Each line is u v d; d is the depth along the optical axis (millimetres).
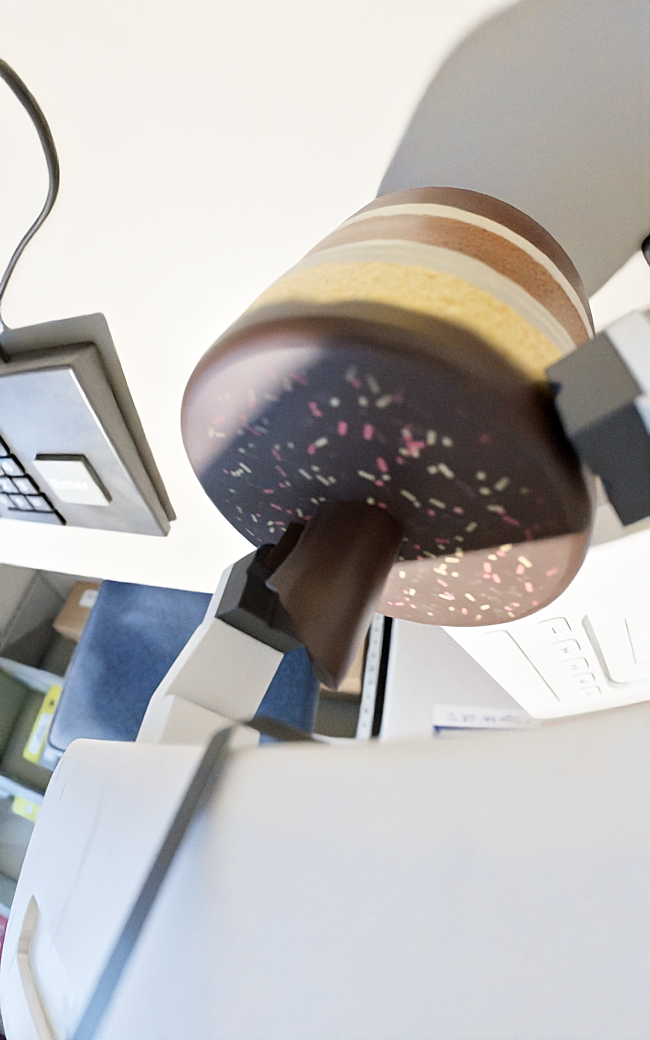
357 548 72
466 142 101
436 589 91
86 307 174
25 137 110
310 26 79
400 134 104
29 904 64
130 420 227
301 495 84
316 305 53
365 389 56
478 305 52
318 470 75
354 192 123
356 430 63
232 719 90
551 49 68
